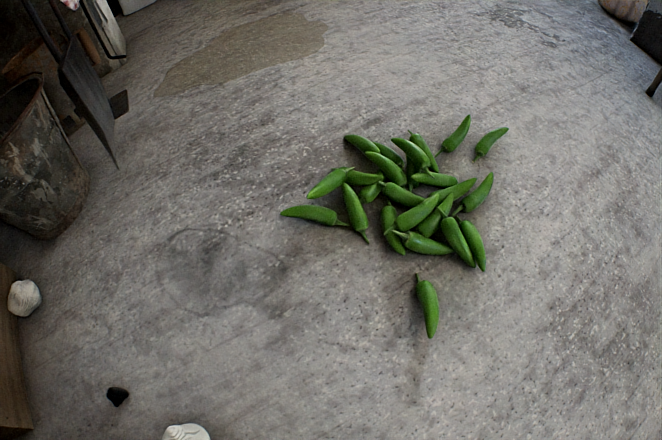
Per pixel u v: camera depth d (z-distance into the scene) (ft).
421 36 2.638
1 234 1.763
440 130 2.019
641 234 1.592
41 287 1.537
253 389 1.304
